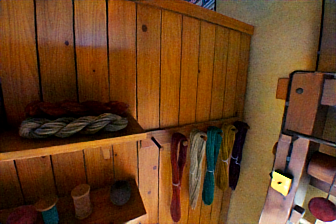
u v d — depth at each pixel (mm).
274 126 759
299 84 407
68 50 445
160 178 701
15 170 422
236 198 1007
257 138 854
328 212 297
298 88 407
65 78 453
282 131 450
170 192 748
